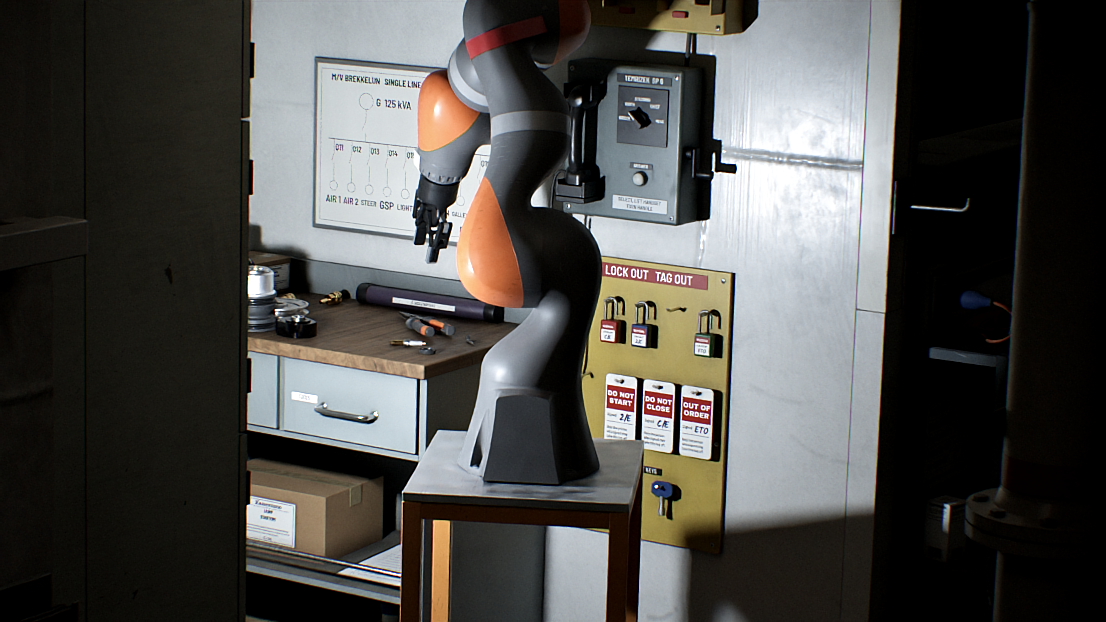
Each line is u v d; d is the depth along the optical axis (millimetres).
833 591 5156
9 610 2970
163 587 3300
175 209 3233
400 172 5545
